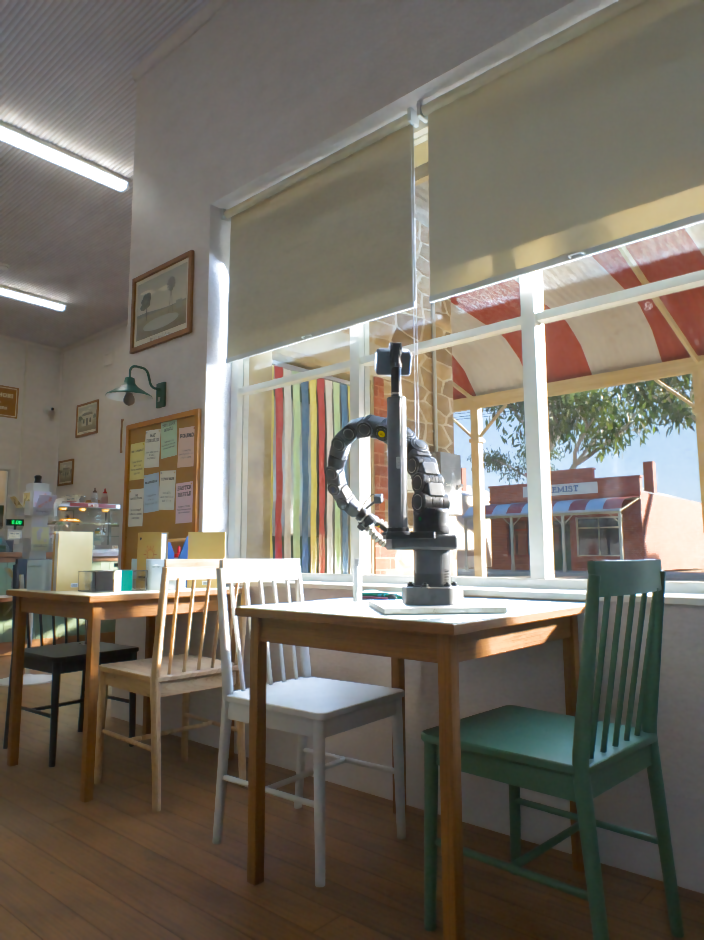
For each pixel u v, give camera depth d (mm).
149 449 3758
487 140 2599
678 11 2162
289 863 1973
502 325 2555
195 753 3065
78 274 7353
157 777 2387
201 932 1616
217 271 3607
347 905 1736
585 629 1422
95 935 1605
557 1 2333
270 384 3412
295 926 1640
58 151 5043
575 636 1993
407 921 1659
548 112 2436
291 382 3336
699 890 1793
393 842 2112
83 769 2485
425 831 1649
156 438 3722
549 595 2131
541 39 2463
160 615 2457
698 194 2064
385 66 2848
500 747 1545
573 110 2371
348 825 2246
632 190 2201
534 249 2418
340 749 2654
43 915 1696
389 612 1668
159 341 3778
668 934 1597
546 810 1843
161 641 2459
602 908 1354
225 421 3558
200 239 3641
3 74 4275
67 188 5618
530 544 2387
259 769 1887
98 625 2560
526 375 2458
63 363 9972
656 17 2209
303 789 2590
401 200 2859
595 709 1457
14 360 9489
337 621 1688
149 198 4038
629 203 2204
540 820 2096
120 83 4368
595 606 1417
